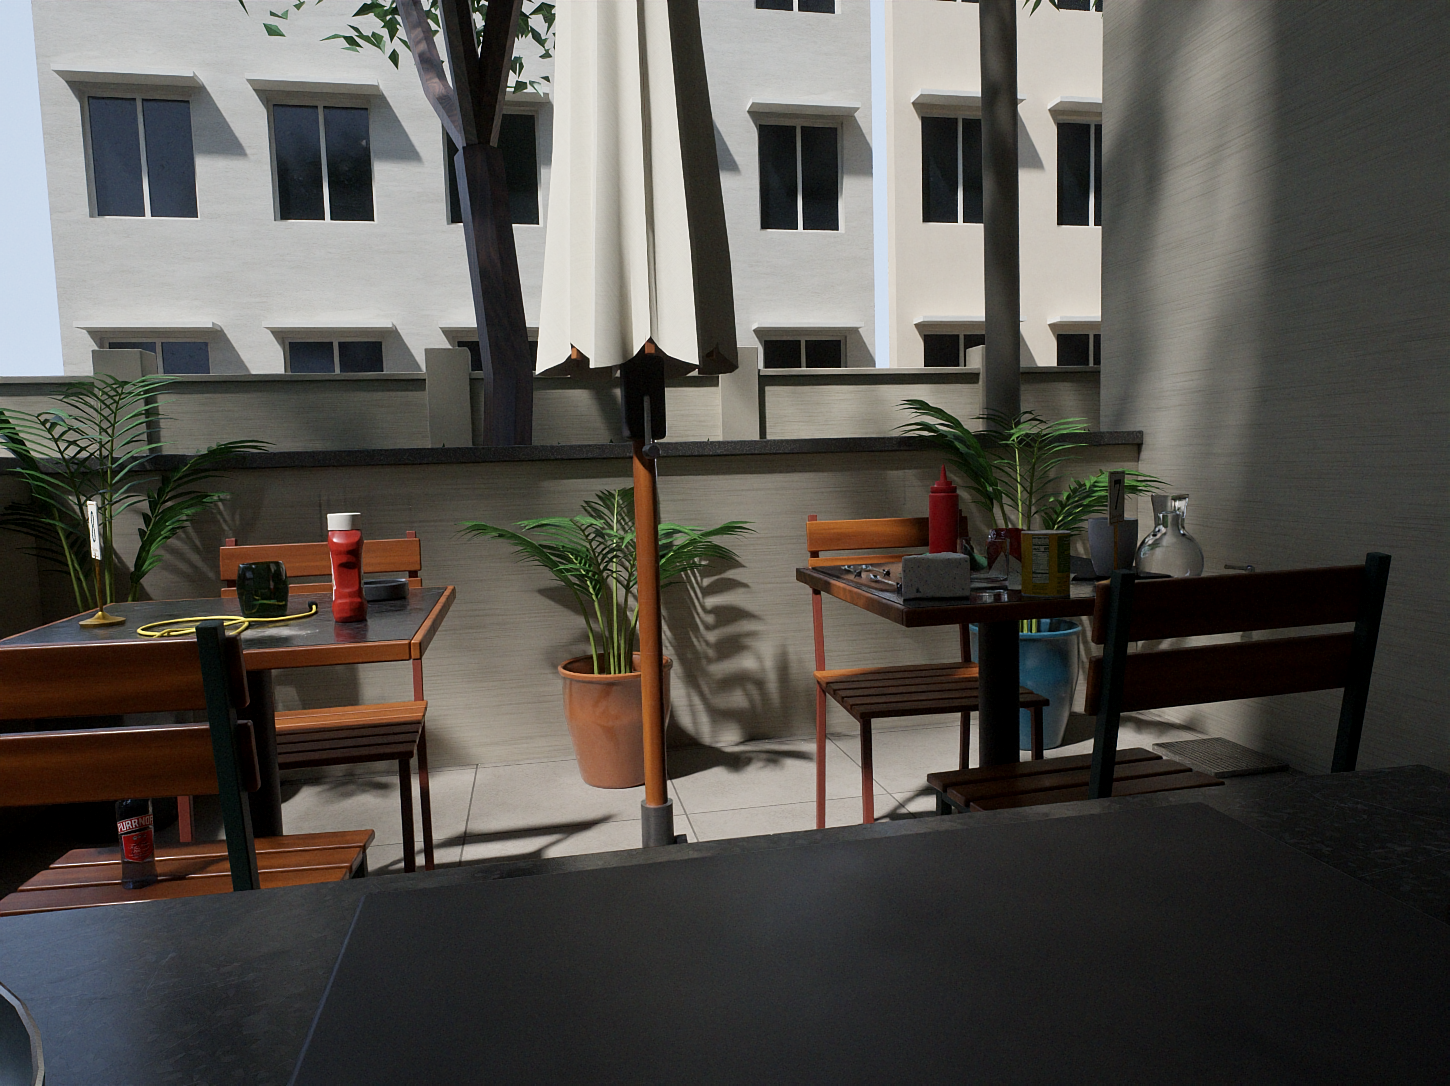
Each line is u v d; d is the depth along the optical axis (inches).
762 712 133.73
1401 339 98.69
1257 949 11.29
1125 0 140.31
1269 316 116.00
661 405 63.65
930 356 560.61
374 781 120.38
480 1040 9.93
